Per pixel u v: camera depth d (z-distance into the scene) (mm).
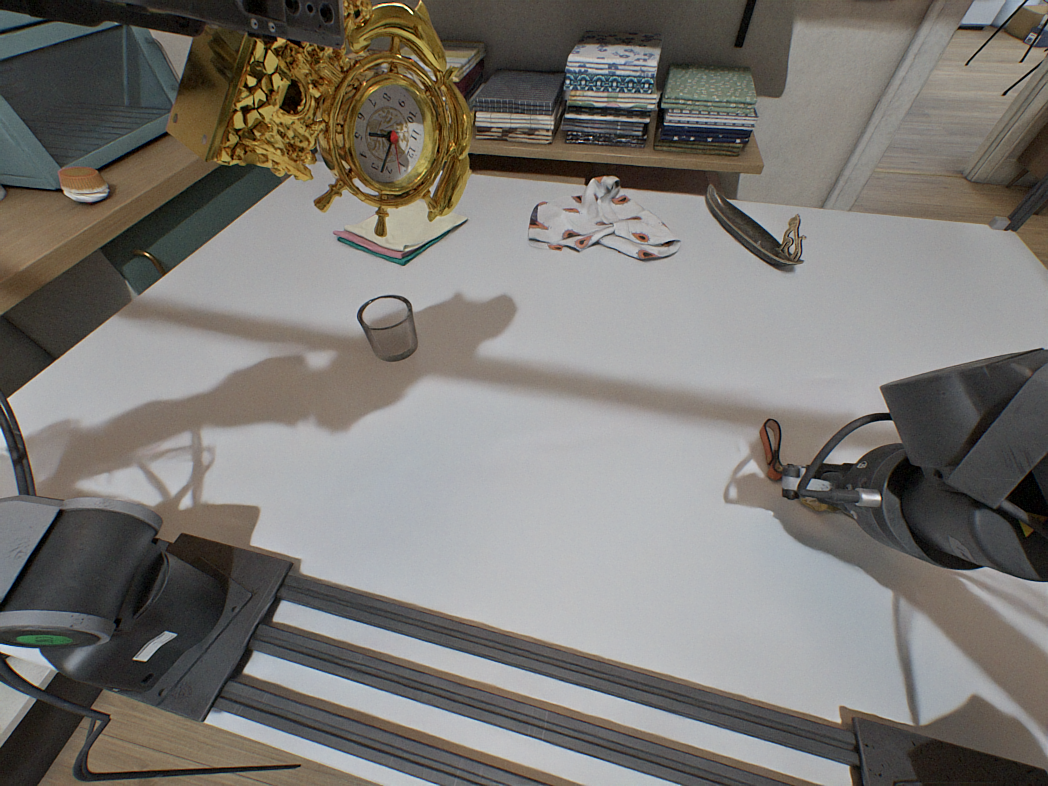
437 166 294
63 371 629
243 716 354
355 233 823
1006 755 348
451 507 487
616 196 908
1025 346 634
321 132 237
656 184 1236
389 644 402
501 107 1075
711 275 753
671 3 1074
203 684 363
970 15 4924
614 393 589
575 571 441
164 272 954
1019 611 413
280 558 454
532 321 684
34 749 970
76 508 300
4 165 852
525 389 595
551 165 1247
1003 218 822
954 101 3616
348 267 783
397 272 771
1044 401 191
